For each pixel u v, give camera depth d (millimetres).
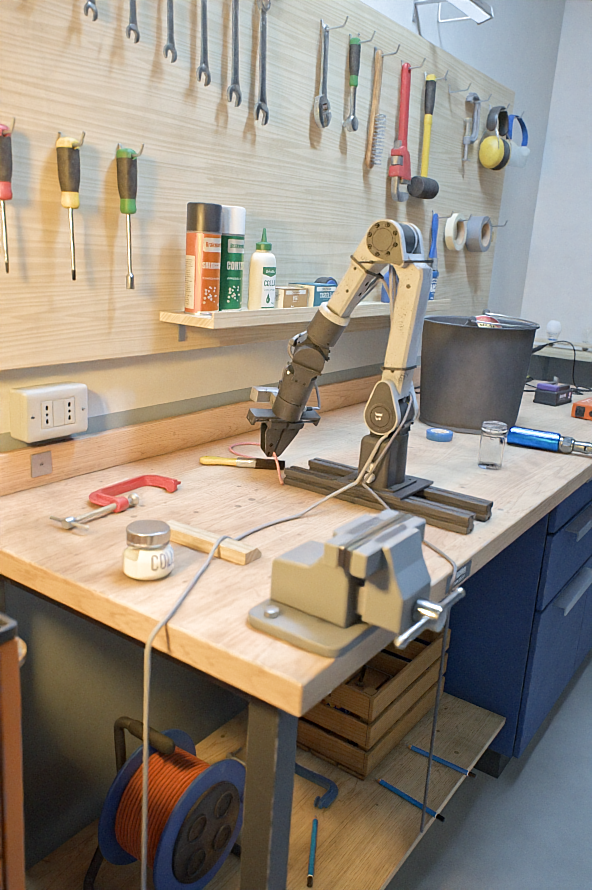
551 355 2964
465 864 1697
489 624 1890
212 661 823
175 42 1319
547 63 2879
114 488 1251
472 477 1494
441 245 2357
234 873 1389
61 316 1233
